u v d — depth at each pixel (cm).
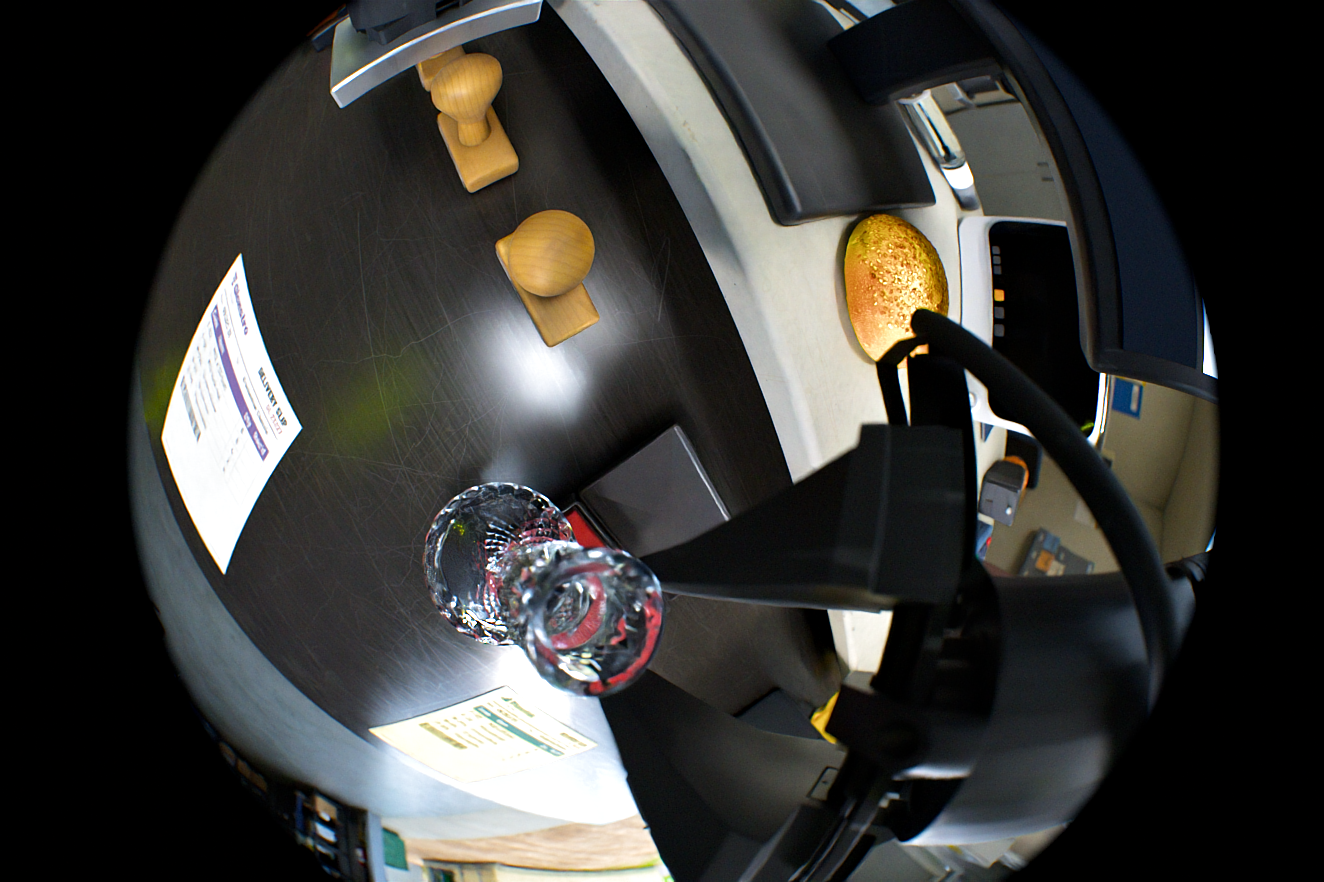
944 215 15.9
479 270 14.3
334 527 13.5
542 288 10.2
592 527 19.6
